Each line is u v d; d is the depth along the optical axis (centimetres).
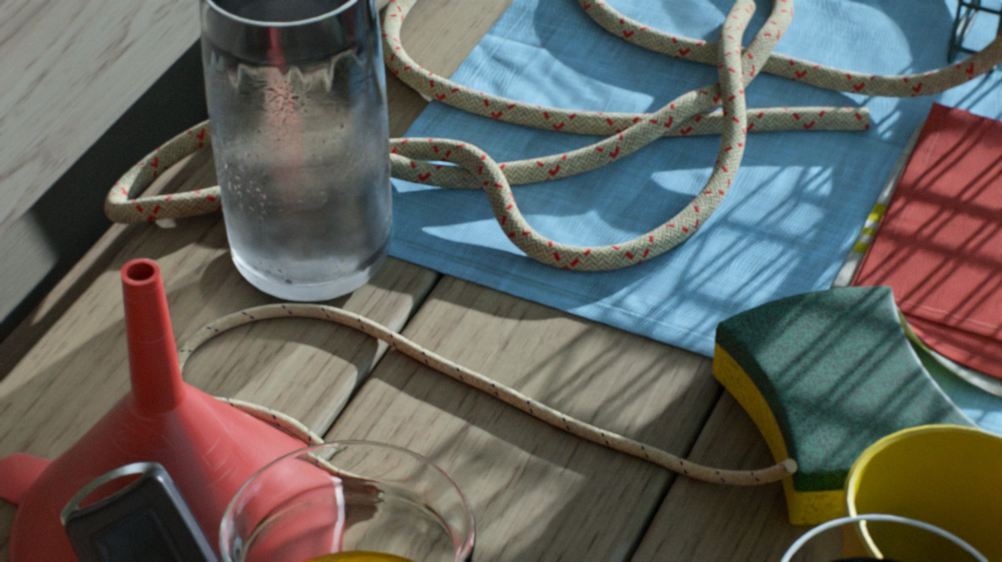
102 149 95.9
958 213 85.0
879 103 91.3
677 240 83.5
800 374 74.7
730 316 81.0
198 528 66.4
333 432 76.4
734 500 74.0
